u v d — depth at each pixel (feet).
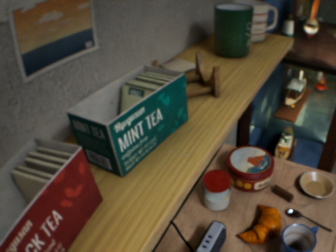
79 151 0.734
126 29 1.242
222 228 2.256
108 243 0.808
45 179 0.674
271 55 1.831
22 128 0.895
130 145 0.951
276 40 2.083
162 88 0.978
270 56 1.816
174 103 1.086
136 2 1.214
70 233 0.775
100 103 0.997
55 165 0.715
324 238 2.503
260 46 1.951
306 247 2.294
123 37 1.248
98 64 1.167
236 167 2.717
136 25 1.298
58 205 0.699
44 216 0.653
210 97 1.381
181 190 0.964
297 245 2.378
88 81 1.150
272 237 2.397
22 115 0.874
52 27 0.831
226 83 1.493
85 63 1.088
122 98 1.046
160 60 1.639
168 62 1.641
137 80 1.089
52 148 0.782
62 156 0.764
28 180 0.688
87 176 0.799
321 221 2.627
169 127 1.125
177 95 1.081
